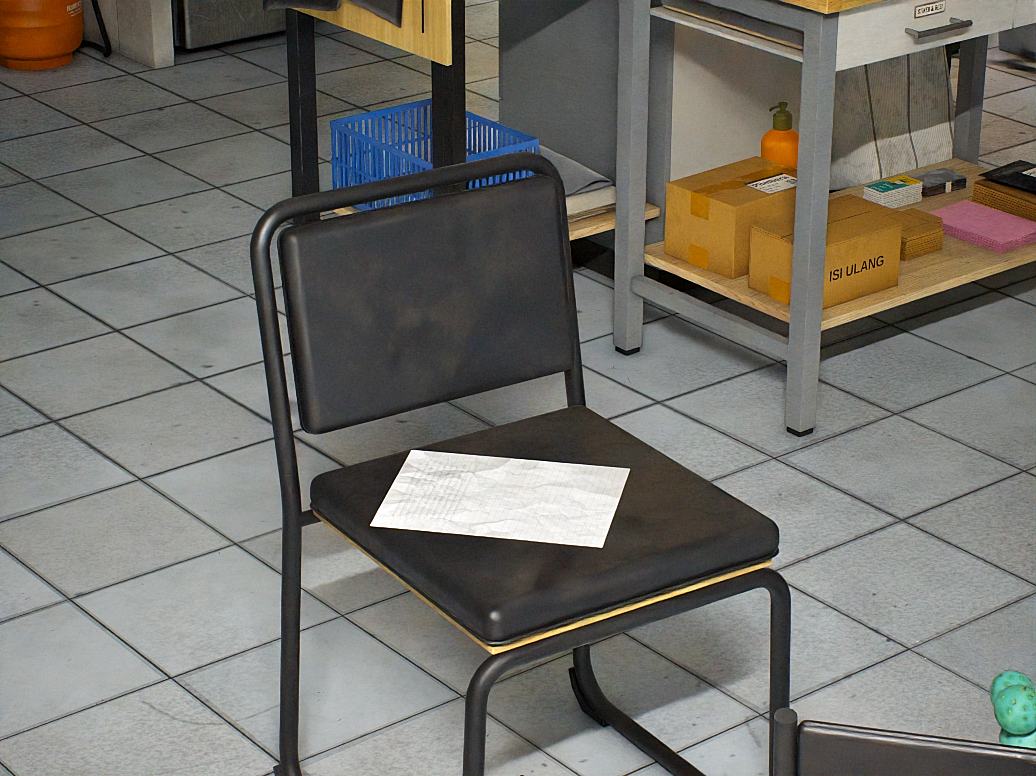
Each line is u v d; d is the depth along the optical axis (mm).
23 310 4834
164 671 3556
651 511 2943
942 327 4766
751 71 4824
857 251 4319
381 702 3478
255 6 6473
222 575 3826
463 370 3122
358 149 4727
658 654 3605
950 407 4419
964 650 3618
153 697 3489
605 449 3103
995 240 4579
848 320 4306
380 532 2907
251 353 4638
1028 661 3588
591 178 4824
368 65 6405
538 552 2846
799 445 4269
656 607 2860
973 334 4734
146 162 5673
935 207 4807
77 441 4276
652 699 3488
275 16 6523
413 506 2953
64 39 6333
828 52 4026
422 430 4322
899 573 3838
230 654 3601
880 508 4046
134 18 6382
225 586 3793
